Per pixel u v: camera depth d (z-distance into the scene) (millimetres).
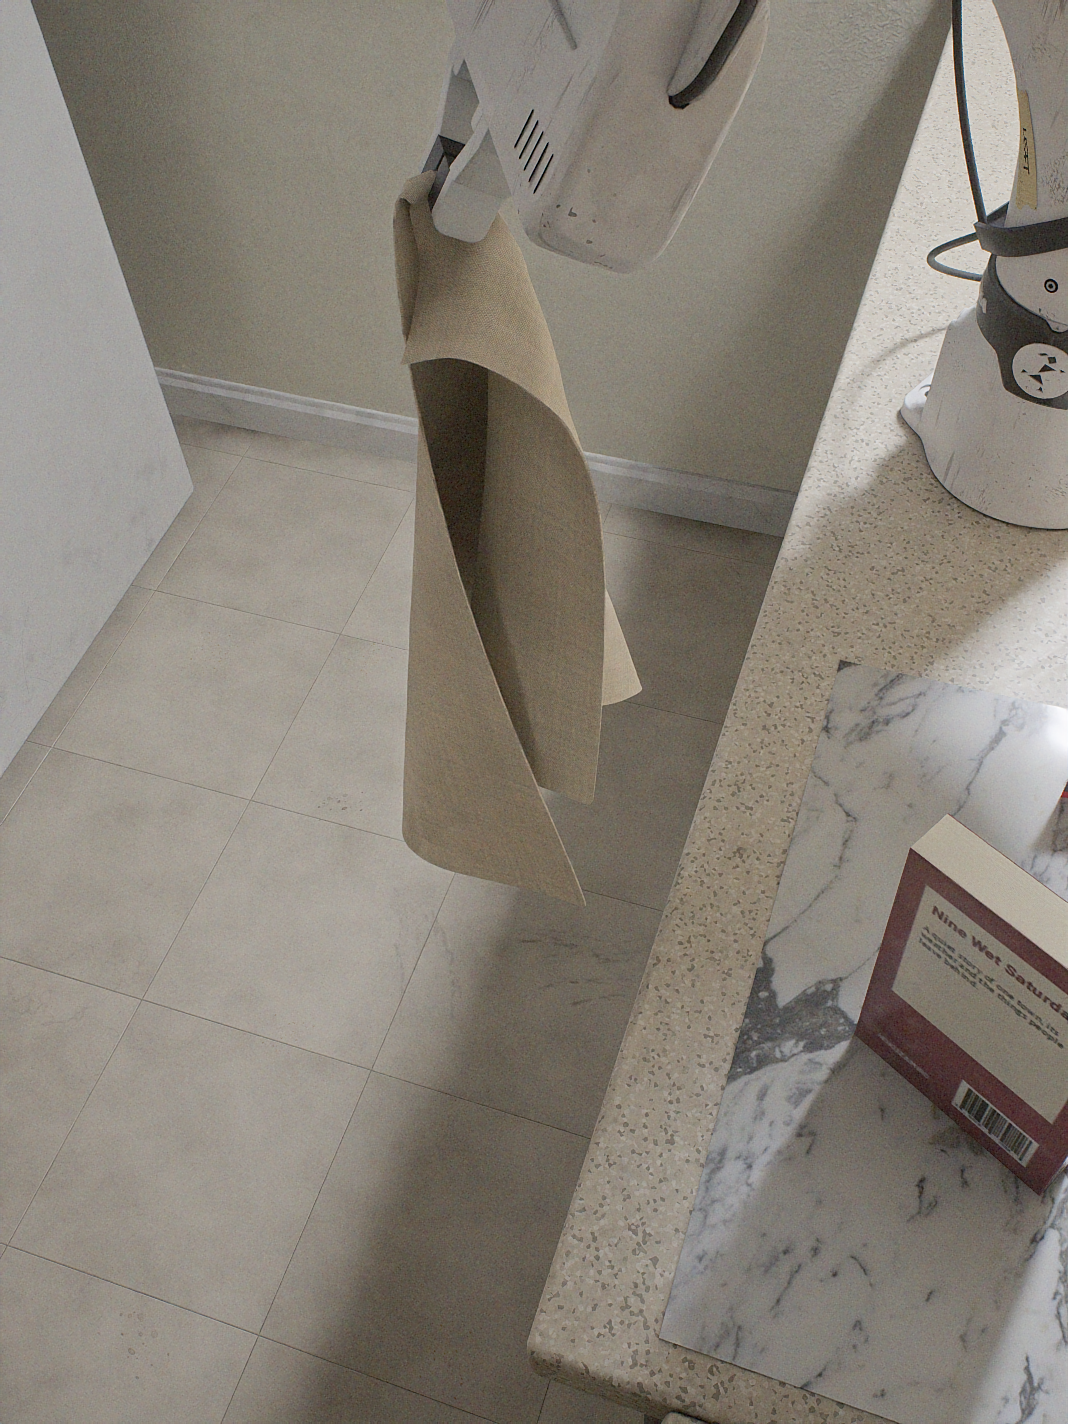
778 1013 720
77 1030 1737
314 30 1778
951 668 847
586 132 342
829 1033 712
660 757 1935
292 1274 1551
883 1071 699
